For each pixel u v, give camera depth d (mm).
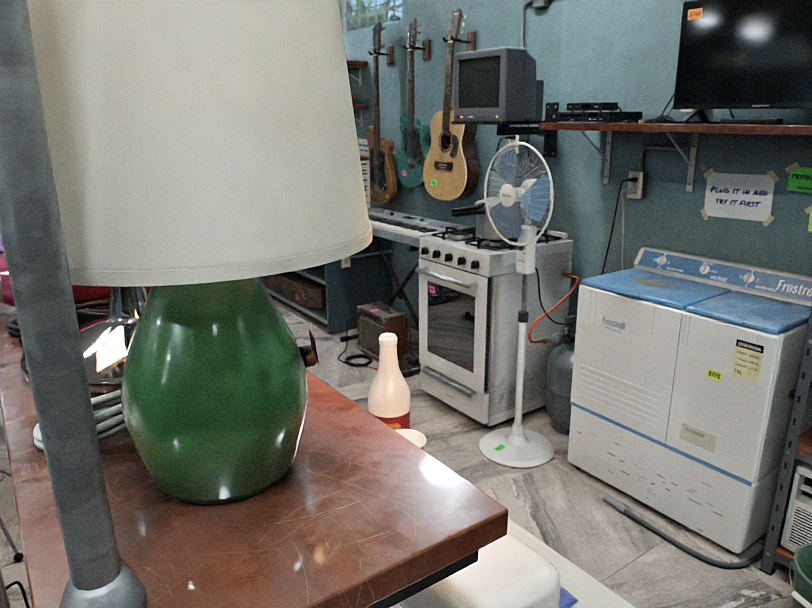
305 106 306
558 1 2855
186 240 282
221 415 356
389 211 3995
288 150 300
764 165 2238
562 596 889
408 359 3666
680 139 2488
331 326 4235
